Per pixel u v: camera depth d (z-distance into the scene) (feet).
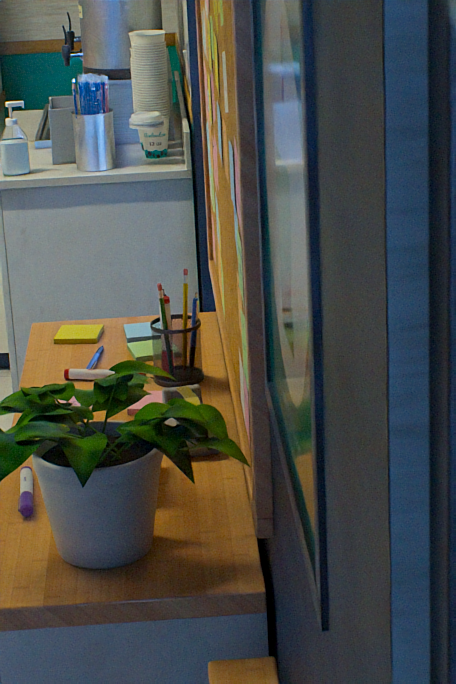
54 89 17.452
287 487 4.587
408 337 2.502
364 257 2.707
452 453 2.394
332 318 3.278
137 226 13.107
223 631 5.867
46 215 13.030
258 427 5.532
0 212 13.005
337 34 2.888
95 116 12.873
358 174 2.717
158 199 13.042
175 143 14.016
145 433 5.796
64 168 13.210
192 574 5.960
